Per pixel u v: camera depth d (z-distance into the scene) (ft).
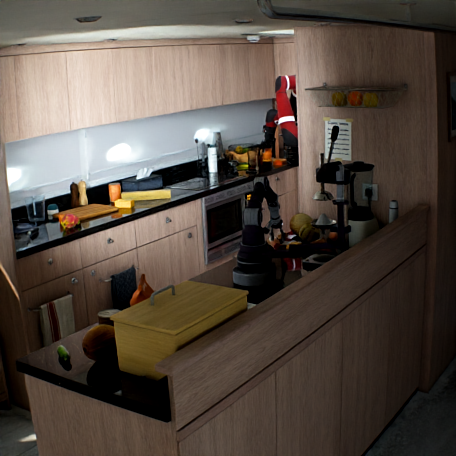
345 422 9.026
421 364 11.656
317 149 11.933
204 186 15.649
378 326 9.625
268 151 17.660
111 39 12.895
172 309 6.613
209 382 6.213
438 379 12.216
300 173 12.236
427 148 10.783
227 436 6.562
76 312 12.398
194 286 7.242
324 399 8.352
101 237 12.773
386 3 6.157
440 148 10.844
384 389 10.181
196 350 6.015
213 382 6.267
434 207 10.937
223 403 6.418
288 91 19.508
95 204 14.137
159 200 14.477
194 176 16.995
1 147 10.607
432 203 10.942
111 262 13.057
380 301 9.581
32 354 7.068
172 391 5.794
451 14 7.561
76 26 7.798
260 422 7.073
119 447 6.376
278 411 7.378
